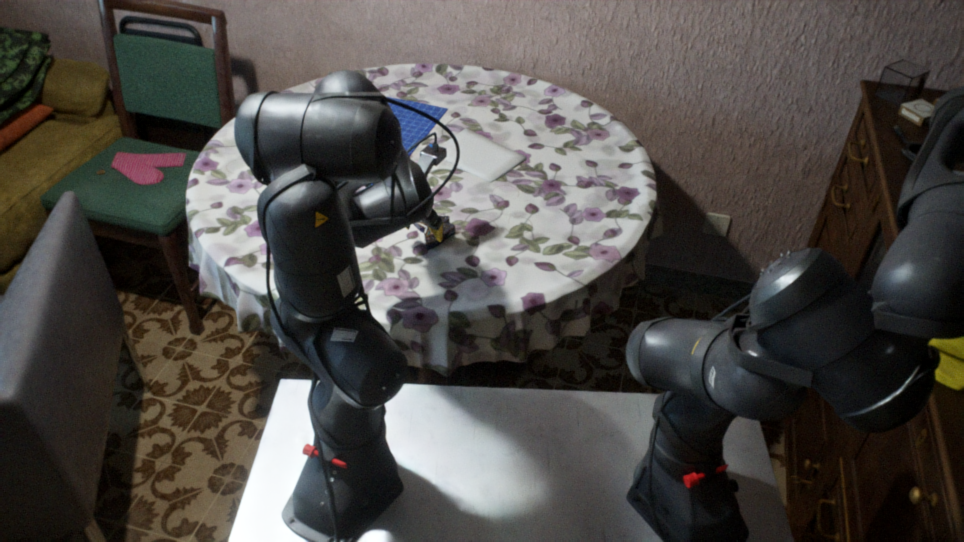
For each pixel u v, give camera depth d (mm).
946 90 2103
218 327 2554
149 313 2596
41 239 1744
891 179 1650
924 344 797
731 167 2416
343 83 1048
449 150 2006
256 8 2496
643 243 1815
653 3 2159
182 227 2319
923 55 2062
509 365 2410
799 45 2129
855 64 2122
